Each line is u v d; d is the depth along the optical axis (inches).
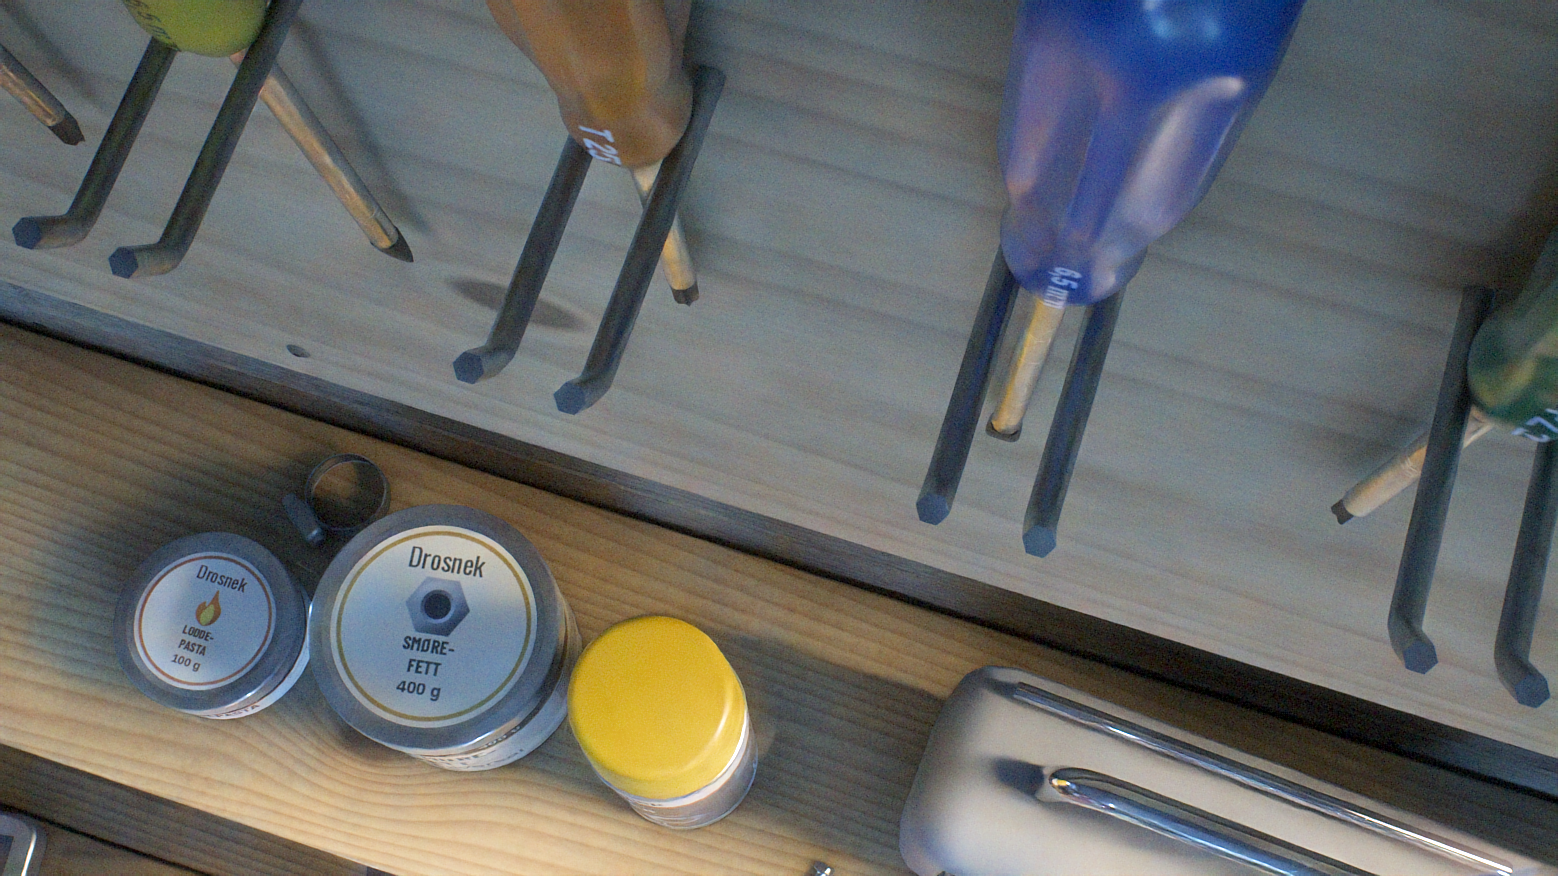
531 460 28.96
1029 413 15.55
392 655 25.94
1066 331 13.53
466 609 26.13
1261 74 7.24
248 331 21.58
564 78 9.18
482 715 25.69
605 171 13.40
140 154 16.47
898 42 10.24
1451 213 10.11
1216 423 14.37
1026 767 23.67
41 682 29.18
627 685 22.58
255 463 30.26
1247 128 9.94
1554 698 18.88
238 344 22.38
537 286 10.88
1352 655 19.78
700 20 10.73
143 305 22.00
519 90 12.50
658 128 10.34
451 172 14.42
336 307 19.33
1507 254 10.35
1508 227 10.06
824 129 11.59
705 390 17.95
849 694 29.08
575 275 15.86
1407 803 28.55
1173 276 12.03
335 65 13.10
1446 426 10.55
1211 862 23.31
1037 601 27.19
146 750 28.85
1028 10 7.38
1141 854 23.34
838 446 18.35
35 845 36.79
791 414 17.80
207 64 13.86
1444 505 10.42
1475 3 8.26
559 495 30.11
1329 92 9.34
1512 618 10.22
